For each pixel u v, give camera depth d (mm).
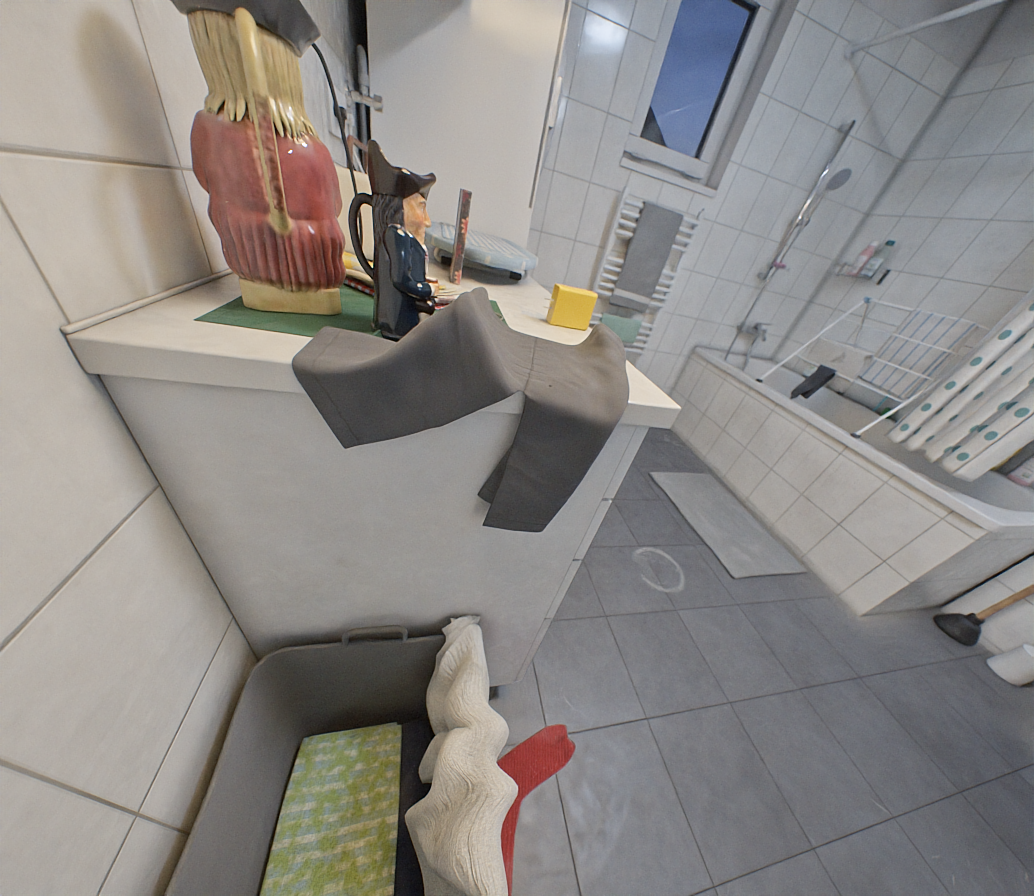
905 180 1894
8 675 215
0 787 214
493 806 411
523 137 1097
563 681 971
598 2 1338
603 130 1578
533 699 918
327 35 737
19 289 211
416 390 308
